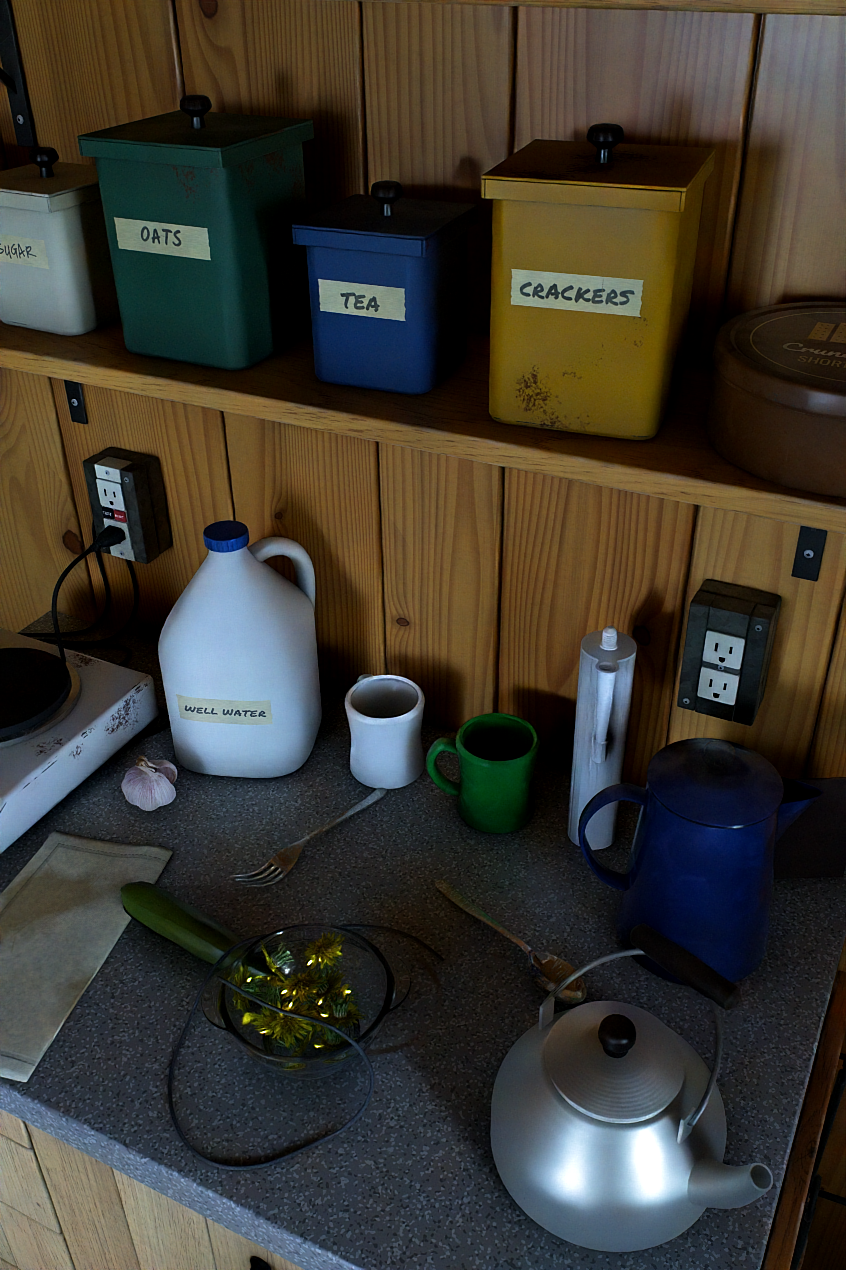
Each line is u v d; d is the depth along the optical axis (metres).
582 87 0.863
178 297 0.912
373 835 1.119
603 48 0.843
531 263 0.759
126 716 1.207
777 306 0.832
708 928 0.926
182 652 1.115
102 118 1.071
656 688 1.110
